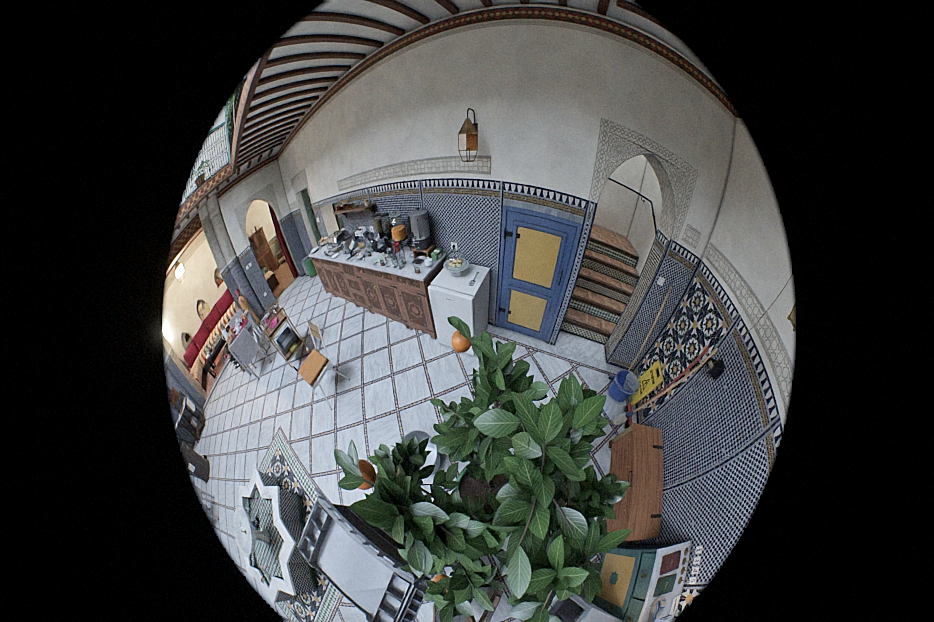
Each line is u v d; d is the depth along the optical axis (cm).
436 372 230.4
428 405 203.2
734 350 51.6
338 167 193.8
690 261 107.3
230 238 149.7
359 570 42.0
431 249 218.2
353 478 27.3
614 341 220.6
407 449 48.7
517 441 28.7
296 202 275.1
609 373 223.1
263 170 175.8
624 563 59.1
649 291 151.1
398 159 169.8
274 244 447.9
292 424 163.1
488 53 78.0
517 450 27.7
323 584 54.2
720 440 46.6
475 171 157.5
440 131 139.5
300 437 155.7
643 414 166.2
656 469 100.1
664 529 61.1
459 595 21.4
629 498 93.6
